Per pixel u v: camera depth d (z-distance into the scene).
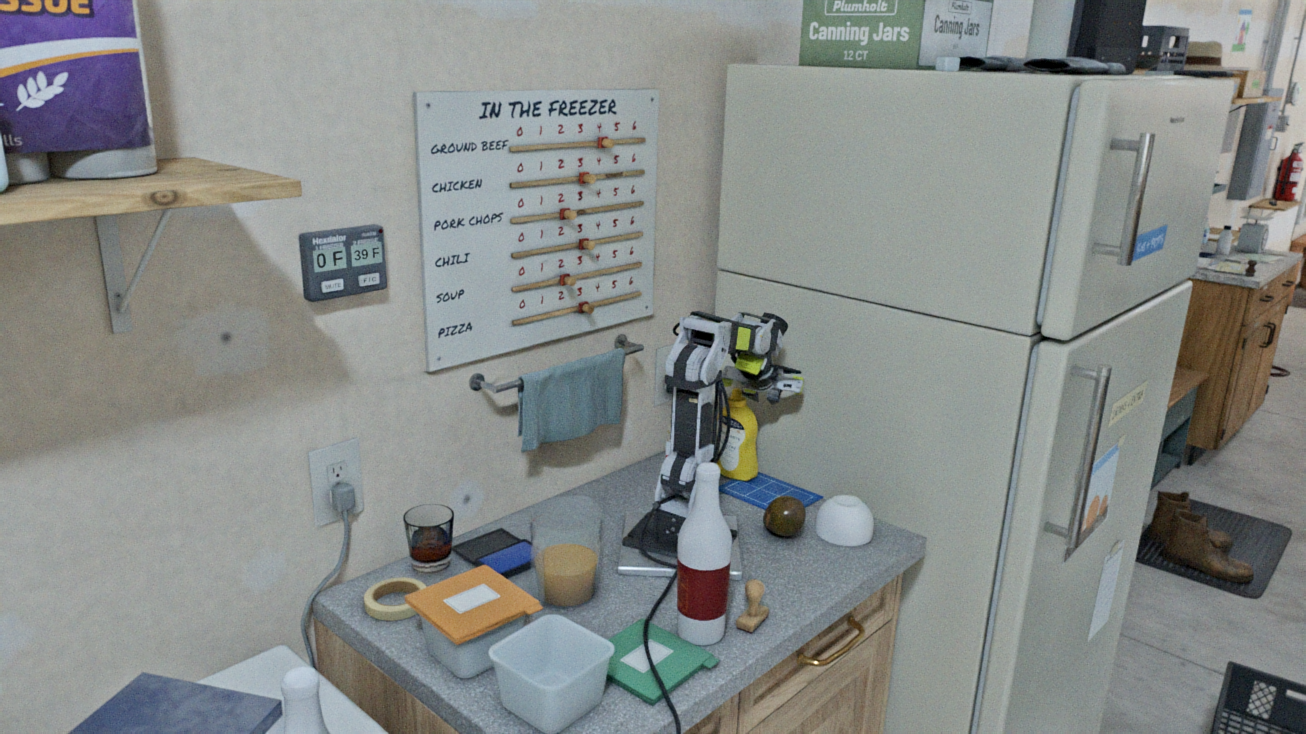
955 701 1.895
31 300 1.172
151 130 1.086
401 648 1.427
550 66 1.678
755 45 2.078
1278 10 5.240
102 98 1.023
